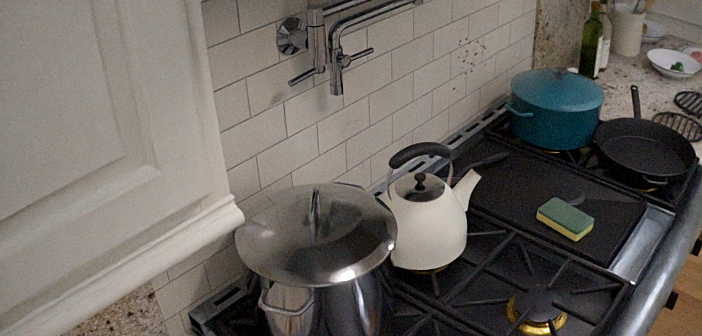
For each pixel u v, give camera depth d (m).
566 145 1.476
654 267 1.138
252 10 0.943
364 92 1.232
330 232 0.903
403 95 1.338
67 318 0.489
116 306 0.924
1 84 0.375
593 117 1.451
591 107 1.428
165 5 0.457
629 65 2.023
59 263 0.460
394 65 1.275
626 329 1.002
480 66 1.557
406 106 1.362
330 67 1.030
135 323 0.967
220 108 0.968
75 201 0.467
